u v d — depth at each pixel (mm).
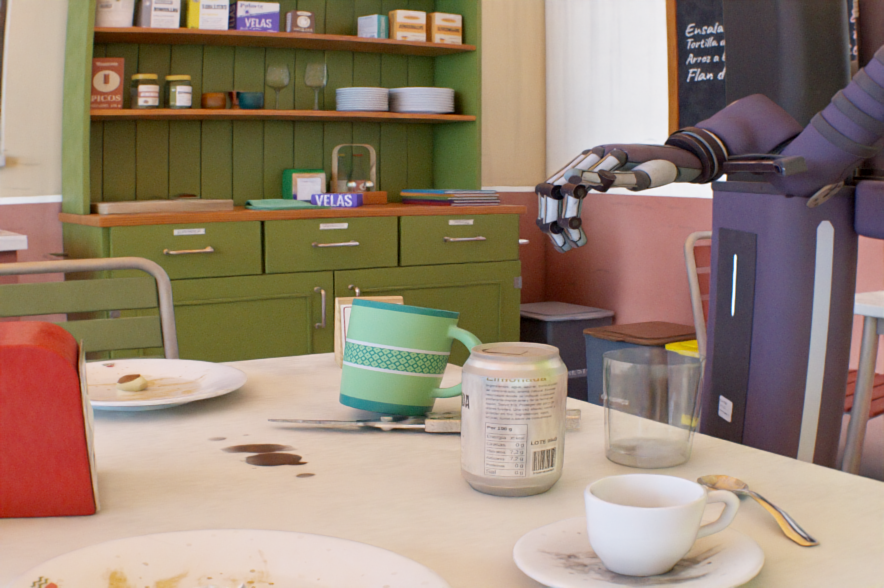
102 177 2790
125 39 2662
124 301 1458
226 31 2672
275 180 3086
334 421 813
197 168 2941
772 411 1137
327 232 2713
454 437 802
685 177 879
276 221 2627
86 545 537
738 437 1208
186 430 811
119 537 554
